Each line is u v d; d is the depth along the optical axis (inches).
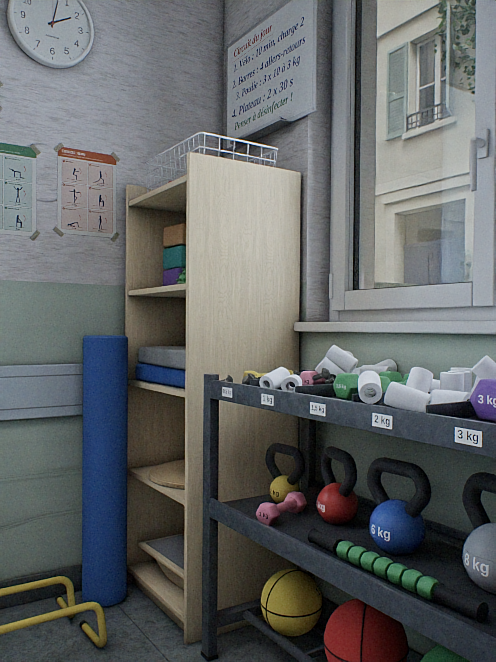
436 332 57.67
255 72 85.81
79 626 72.29
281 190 75.25
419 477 49.55
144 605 78.57
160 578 80.49
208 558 65.43
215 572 65.83
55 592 80.88
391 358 64.36
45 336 80.13
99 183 83.77
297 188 76.62
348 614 54.40
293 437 76.84
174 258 80.94
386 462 52.26
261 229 73.69
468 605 39.50
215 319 70.34
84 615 75.72
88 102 82.84
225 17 93.87
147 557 86.57
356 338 68.93
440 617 39.13
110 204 84.65
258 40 85.16
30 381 78.41
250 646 68.66
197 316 69.04
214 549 65.72
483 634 36.60
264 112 83.88
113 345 77.73
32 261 79.08
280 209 75.21
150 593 80.36
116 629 72.28
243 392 59.40
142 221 85.40
